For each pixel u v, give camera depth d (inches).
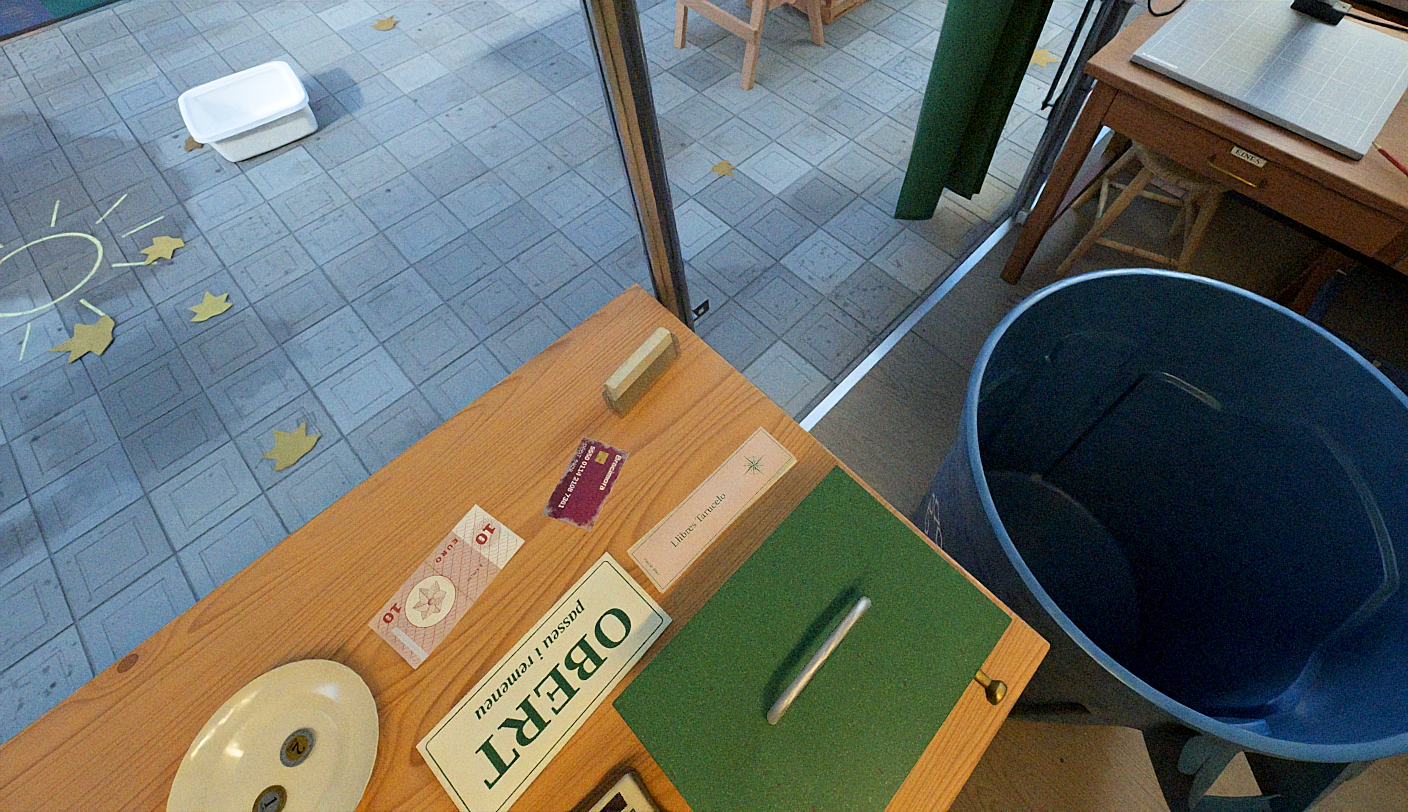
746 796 16.80
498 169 86.90
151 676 21.31
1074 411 51.19
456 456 25.81
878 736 17.57
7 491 60.96
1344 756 24.67
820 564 20.17
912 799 19.56
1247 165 49.00
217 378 68.12
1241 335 39.32
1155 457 49.82
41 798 19.44
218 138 82.54
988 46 56.41
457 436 26.31
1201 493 47.20
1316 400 37.72
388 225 80.89
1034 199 79.03
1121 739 50.21
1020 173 87.16
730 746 17.42
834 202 83.87
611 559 23.33
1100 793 48.24
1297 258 78.75
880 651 18.77
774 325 72.54
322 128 91.57
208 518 59.62
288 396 66.95
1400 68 50.59
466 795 19.36
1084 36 106.27
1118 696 28.90
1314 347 36.53
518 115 93.52
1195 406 44.30
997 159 88.85
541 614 22.47
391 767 19.93
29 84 96.96
